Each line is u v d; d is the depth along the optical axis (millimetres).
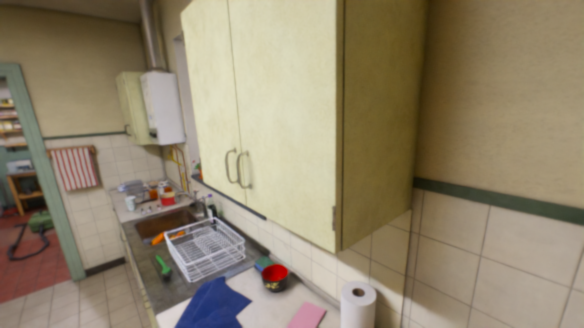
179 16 1729
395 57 515
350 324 776
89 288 2508
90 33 2359
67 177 2367
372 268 853
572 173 455
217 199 1850
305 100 476
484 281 602
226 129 761
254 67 582
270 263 1249
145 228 1925
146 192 2392
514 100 494
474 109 547
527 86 476
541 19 446
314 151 486
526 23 461
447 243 651
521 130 495
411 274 751
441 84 587
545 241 502
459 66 552
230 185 822
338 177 463
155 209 2119
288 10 461
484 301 611
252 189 711
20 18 2059
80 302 2327
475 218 589
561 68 439
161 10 1990
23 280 2666
